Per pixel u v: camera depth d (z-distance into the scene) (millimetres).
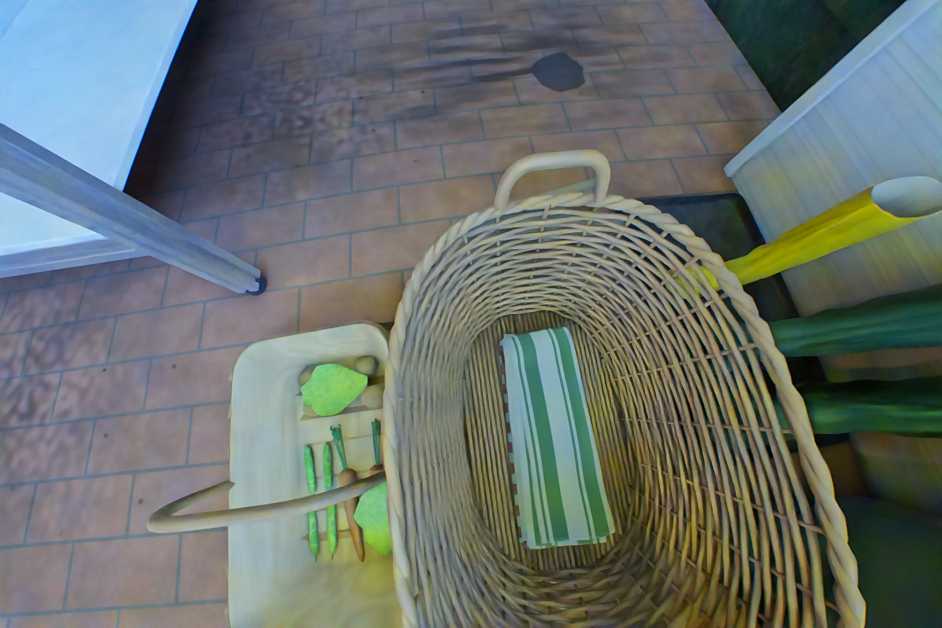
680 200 541
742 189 553
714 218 540
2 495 428
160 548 405
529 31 717
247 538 333
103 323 512
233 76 700
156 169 617
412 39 717
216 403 466
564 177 576
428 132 618
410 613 187
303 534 403
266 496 369
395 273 524
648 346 366
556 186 570
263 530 353
